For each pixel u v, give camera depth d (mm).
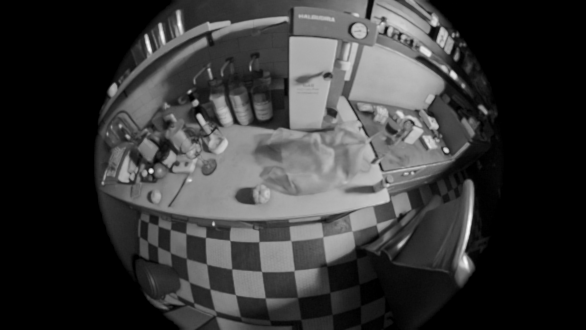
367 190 426
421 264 288
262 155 484
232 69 359
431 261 246
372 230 1153
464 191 312
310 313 697
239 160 469
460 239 178
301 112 453
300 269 964
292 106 426
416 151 561
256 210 381
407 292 326
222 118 506
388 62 502
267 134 537
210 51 382
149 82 339
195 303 552
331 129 542
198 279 755
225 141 488
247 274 897
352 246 1078
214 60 428
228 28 315
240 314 619
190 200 373
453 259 147
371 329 463
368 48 451
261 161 470
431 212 580
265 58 486
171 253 826
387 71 553
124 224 543
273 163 468
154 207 327
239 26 322
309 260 1013
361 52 477
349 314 657
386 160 519
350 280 888
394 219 1200
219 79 524
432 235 391
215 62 439
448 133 584
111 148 473
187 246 933
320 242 1106
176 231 990
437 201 681
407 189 1054
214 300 656
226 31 325
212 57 411
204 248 967
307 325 604
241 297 746
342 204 401
